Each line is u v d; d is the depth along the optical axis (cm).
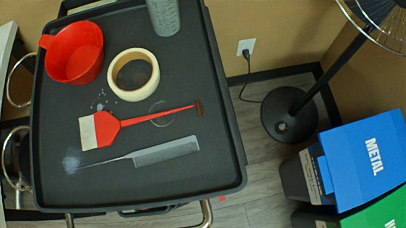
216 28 86.8
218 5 75.8
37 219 47.2
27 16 52.1
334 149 63.0
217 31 88.6
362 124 65.6
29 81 79.8
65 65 41.7
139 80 42.3
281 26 94.7
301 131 124.5
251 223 105.7
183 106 41.0
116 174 35.2
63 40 40.1
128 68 43.1
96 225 96.8
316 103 134.3
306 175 79.6
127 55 41.9
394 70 77.3
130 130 38.5
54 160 34.5
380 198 57.8
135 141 37.8
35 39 61.7
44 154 34.6
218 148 38.6
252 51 107.8
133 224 100.1
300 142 123.2
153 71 40.4
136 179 35.3
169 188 35.3
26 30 56.5
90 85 41.1
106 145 36.4
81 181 33.8
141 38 46.0
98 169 35.1
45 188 32.0
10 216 35.7
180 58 44.7
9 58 51.1
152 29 47.0
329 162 61.9
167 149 37.7
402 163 61.0
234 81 131.5
